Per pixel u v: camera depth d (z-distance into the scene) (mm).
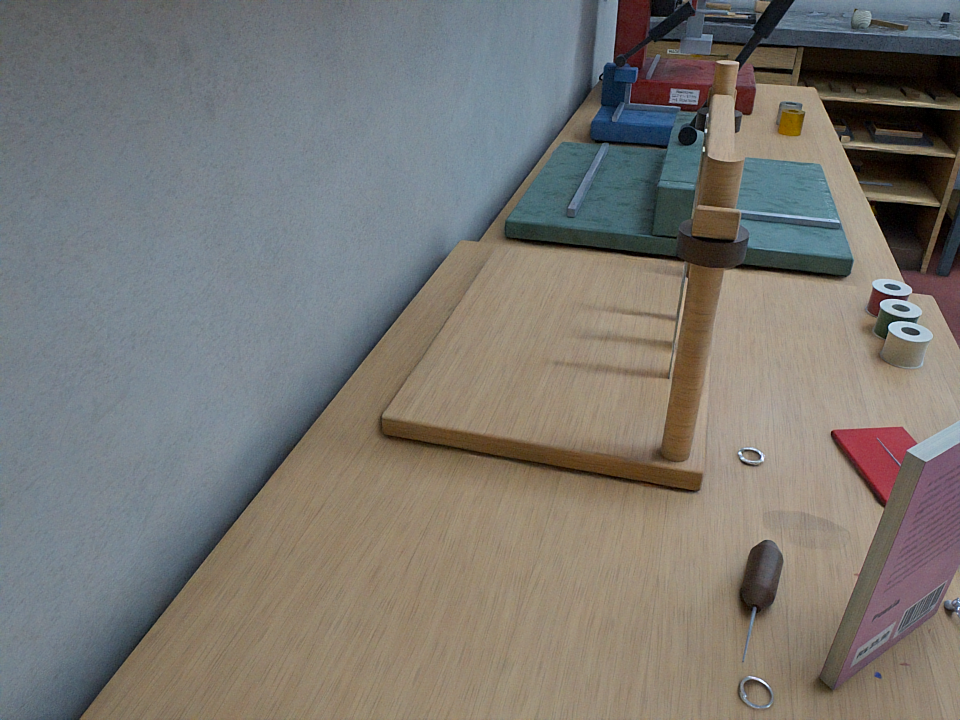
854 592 424
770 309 892
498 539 570
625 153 1453
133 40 436
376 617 508
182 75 483
